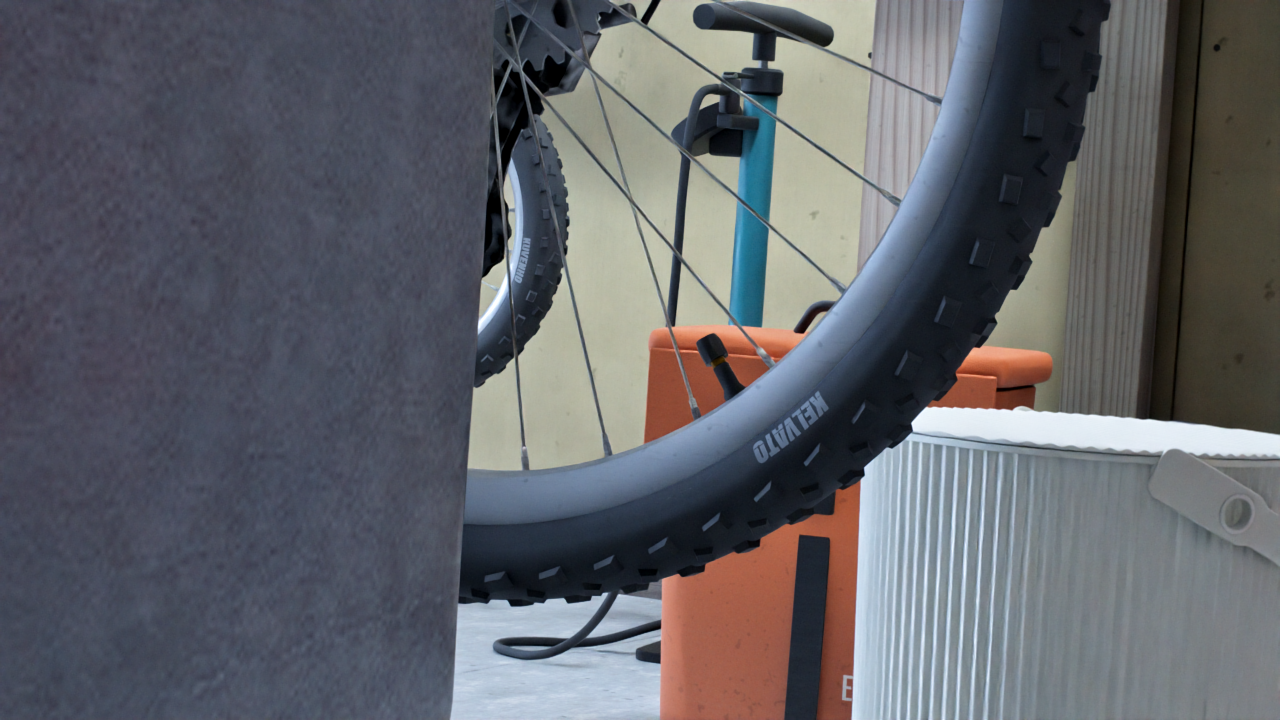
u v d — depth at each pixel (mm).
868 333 1547
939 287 1525
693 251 3759
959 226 1519
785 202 3701
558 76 1721
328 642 889
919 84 2994
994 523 2069
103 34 773
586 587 1629
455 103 927
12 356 754
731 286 3385
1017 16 1504
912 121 2998
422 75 908
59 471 774
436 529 941
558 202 3459
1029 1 1500
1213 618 2072
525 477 1653
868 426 1546
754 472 1573
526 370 3870
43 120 756
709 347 1606
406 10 897
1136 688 2060
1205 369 3465
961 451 2078
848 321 1560
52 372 768
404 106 900
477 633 3425
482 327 3504
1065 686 2059
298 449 866
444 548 947
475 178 942
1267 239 3430
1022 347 3565
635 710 2998
